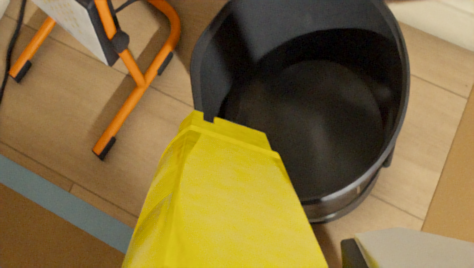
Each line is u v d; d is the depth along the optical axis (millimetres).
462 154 532
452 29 1327
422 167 1313
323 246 1308
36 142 1464
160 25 1483
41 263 1394
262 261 95
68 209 1412
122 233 1380
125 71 1470
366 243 98
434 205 526
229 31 1229
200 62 1193
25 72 1499
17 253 1408
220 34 1215
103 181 1416
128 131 1434
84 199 1413
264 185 140
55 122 1468
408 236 98
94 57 1491
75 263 1381
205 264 87
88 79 1480
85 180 1423
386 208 1306
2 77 1517
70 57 1501
